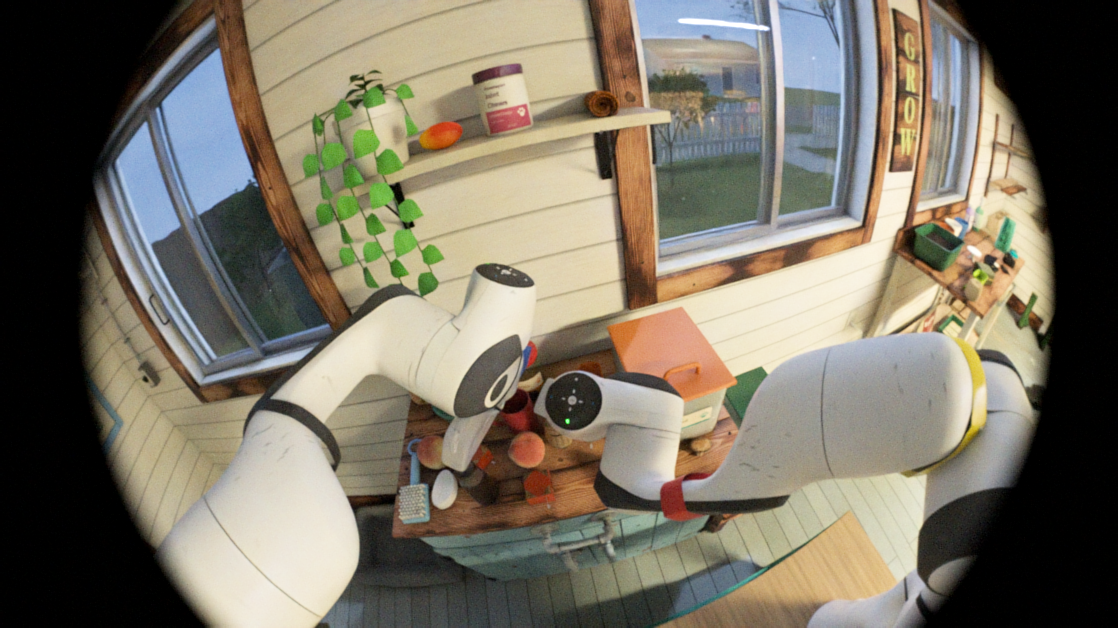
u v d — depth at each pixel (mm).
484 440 778
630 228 759
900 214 925
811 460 181
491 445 763
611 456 377
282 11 350
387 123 452
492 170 653
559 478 668
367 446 1070
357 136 366
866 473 150
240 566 77
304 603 94
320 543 122
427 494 647
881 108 651
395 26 451
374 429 1020
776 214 891
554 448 734
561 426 367
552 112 609
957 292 695
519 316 359
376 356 303
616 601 925
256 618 64
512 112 486
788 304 1040
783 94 686
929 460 112
